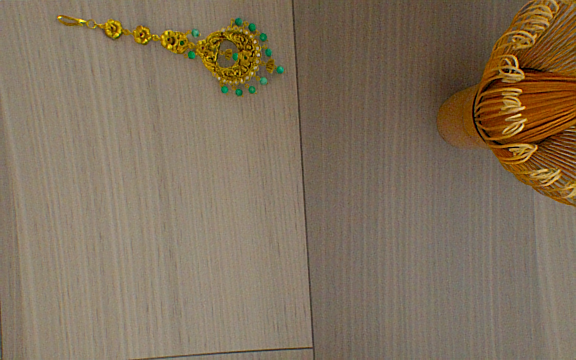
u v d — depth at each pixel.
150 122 0.209
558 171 0.104
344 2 0.202
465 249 0.208
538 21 0.103
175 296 0.214
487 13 0.200
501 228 0.206
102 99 0.209
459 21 0.201
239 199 0.210
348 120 0.205
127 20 0.206
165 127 0.209
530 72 0.159
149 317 0.215
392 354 0.212
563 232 0.206
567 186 0.109
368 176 0.207
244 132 0.207
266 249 0.211
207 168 0.209
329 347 0.213
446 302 0.209
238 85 0.206
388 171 0.206
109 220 0.212
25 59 0.209
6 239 0.215
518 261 0.207
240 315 0.213
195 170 0.209
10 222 0.214
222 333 0.214
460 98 0.180
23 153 0.212
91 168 0.211
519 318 0.209
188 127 0.208
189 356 0.215
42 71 0.209
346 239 0.209
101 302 0.215
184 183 0.210
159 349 0.216
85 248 0.214
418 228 0.208
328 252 0.210
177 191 0.210
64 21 0.207
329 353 0.213
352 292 0.211
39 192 0.213
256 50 0.199
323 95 0.205
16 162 0.212
